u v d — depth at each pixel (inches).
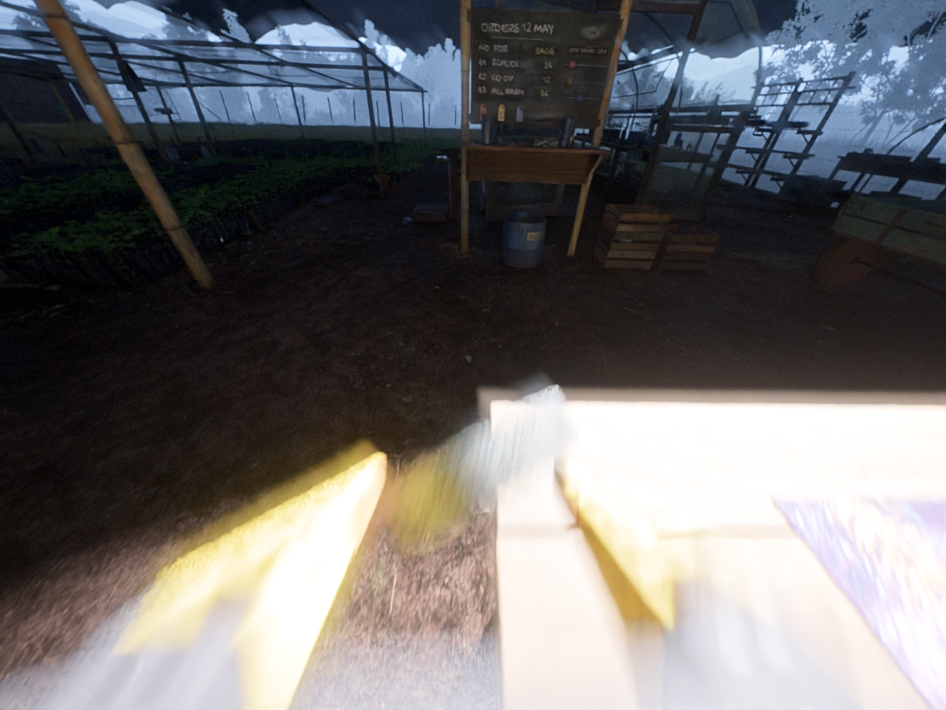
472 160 98.53
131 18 165.95
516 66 84.39
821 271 97.27
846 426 14.51
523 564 9.54
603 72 85.49
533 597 8.89
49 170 194.37
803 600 9.06
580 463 12.43
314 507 3.44
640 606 2.44
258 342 68.60
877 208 77.06
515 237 101.25
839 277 98.60
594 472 12.14
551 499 11.21
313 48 205.30
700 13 121.89
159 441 47.67
